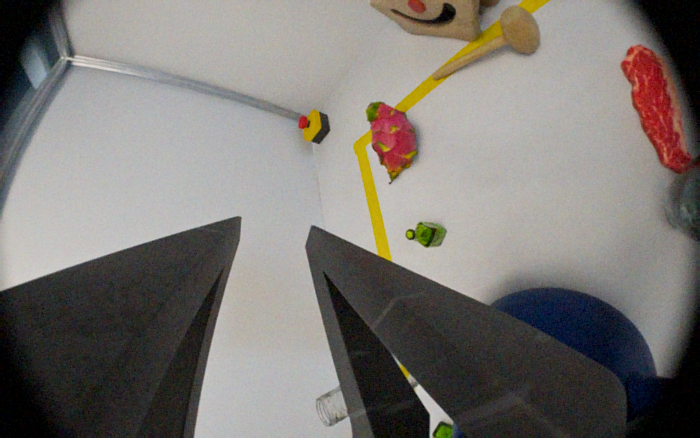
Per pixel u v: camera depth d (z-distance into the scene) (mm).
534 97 186
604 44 115
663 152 87
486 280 232
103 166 269
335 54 449
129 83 328
